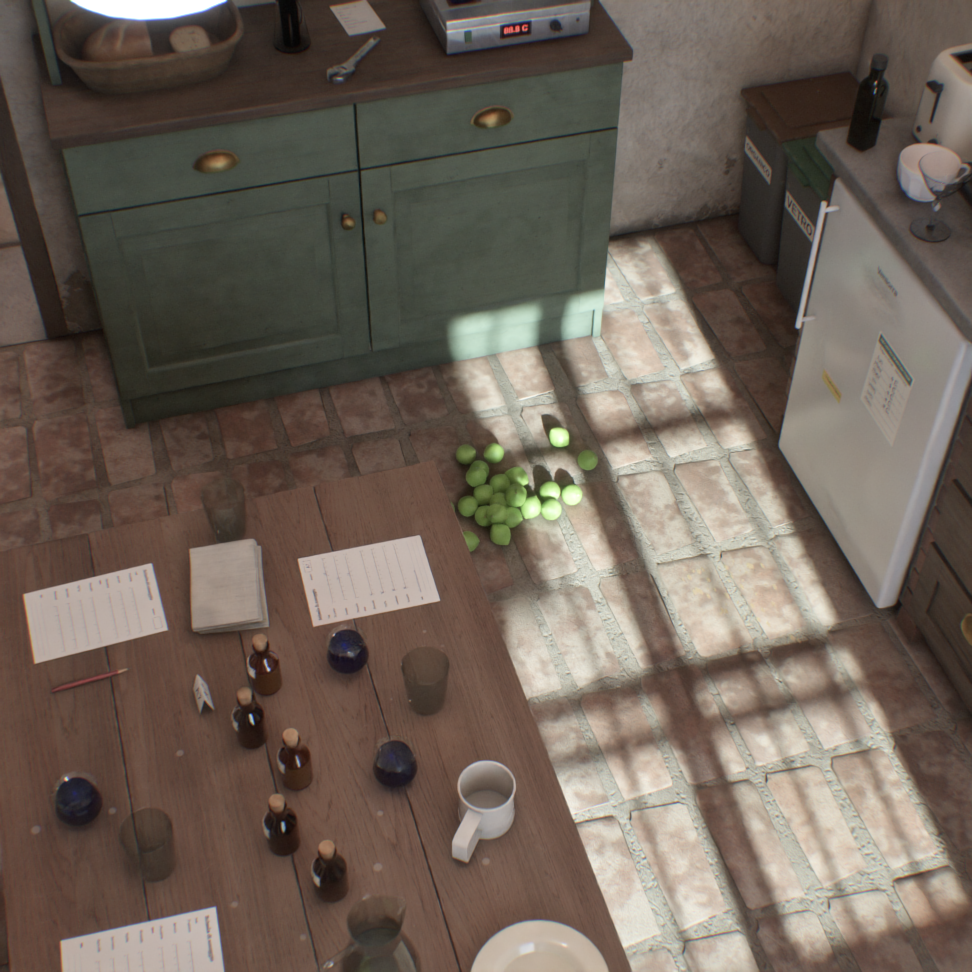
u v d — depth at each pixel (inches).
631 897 113.87
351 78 128.03
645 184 166.48
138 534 98.68
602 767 121.91
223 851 82.75
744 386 153.64
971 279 109.67
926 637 125.52
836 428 131.51
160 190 128.37
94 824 83.77
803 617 132.95
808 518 141.15
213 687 90.33
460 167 136.21
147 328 138.84
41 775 85.90
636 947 111.19
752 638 131.25
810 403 135.64
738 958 110.61
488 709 89.52
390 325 147.35
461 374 154.08
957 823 118.72
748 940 111.71
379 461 145.30
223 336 142.03
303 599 95.10
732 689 127.30
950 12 144.11
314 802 84.95
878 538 128.09
